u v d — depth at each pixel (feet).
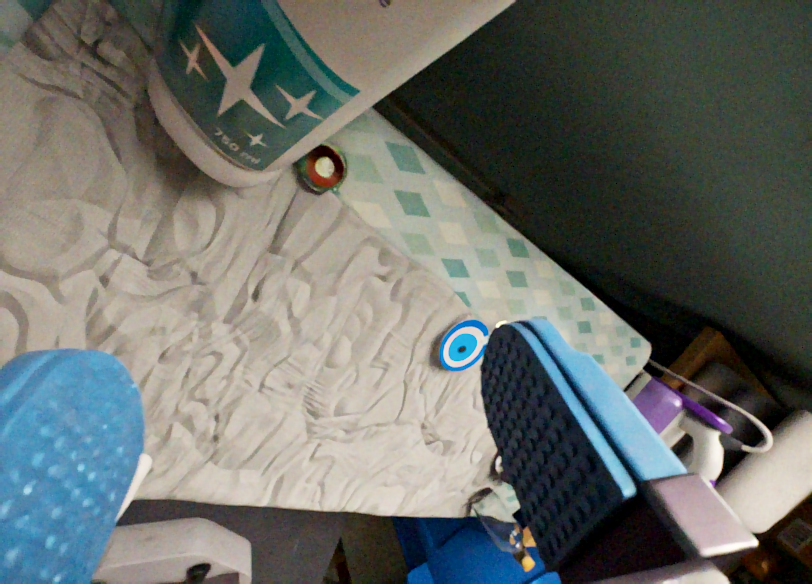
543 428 0.245
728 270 1.490
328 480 1.232
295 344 0.941
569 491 0.219
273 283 0.844
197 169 0.685
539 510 0.260
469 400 1.321
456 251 1.001
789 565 5.148
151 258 0.726
